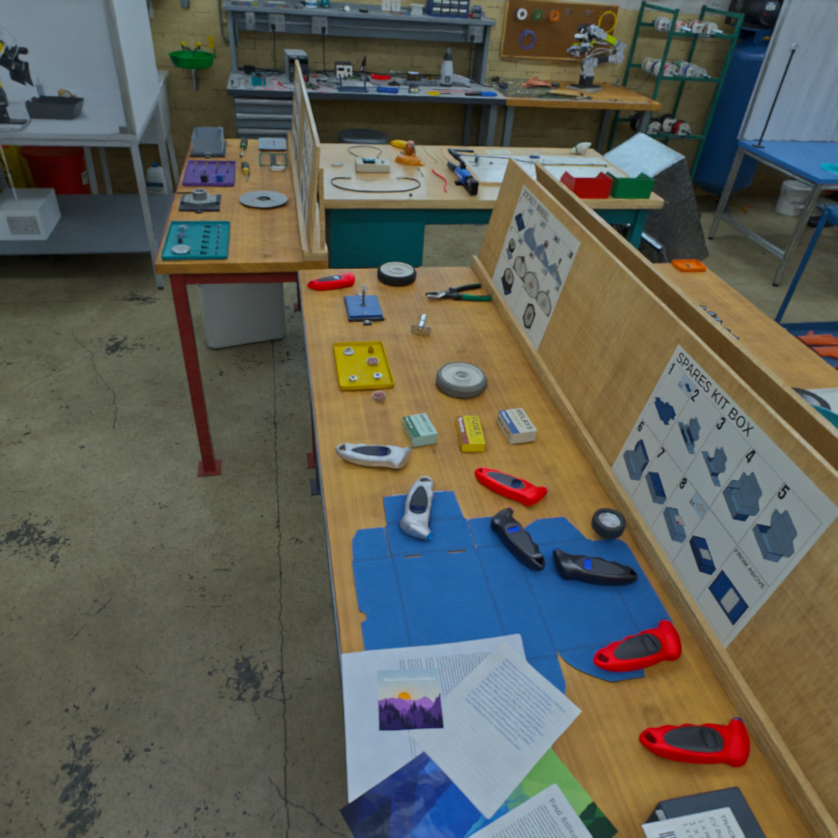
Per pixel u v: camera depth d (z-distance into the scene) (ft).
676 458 3.755
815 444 3.283
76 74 12.788
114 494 8.030
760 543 3.137
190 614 6.746
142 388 9.820
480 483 4.307
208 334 10.564
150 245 11.820
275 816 5.293
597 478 4.430
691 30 14.857
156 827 5.169
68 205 13.441
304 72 14.060
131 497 8.010
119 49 9.914
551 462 4.531
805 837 2.709
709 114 16.235
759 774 2.905
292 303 12.304
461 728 2.959
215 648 6.456
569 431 4.831
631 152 12.805
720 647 3.268
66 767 5.478
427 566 3.704
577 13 15.811
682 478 3.694
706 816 2.514
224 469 8.527
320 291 6.355
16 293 11.865
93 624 6.573
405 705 3.030
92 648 6.363
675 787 2.834
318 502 8.167
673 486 3.761
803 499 2.928
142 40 11.670
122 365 10.268
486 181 9.406
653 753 2.947
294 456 8.830
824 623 2.785
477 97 14.312
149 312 11.655
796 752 2.866
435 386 5.180
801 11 13.877
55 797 5.290
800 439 2.983
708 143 17.383
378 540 3.834
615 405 4.378
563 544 3.912
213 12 14.452
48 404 9.353
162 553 7.353
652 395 4.008
